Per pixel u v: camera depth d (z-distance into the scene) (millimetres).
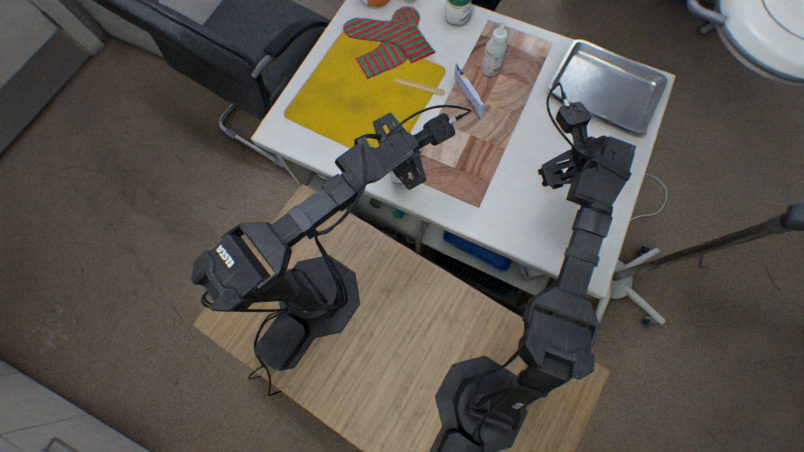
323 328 918
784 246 1701
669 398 1512
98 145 1903
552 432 851
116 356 1586
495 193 936
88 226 1768
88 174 1853
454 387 874
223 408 1519
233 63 1169
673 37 2073
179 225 1765
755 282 1652
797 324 1595
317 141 988
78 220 1778
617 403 1509
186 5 1794
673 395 1516
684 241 1713
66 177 1849
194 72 1395
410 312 937
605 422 1488
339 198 563
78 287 1679
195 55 1048
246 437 1486
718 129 1891
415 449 843
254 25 1488
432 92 1028
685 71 2003
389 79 1043
